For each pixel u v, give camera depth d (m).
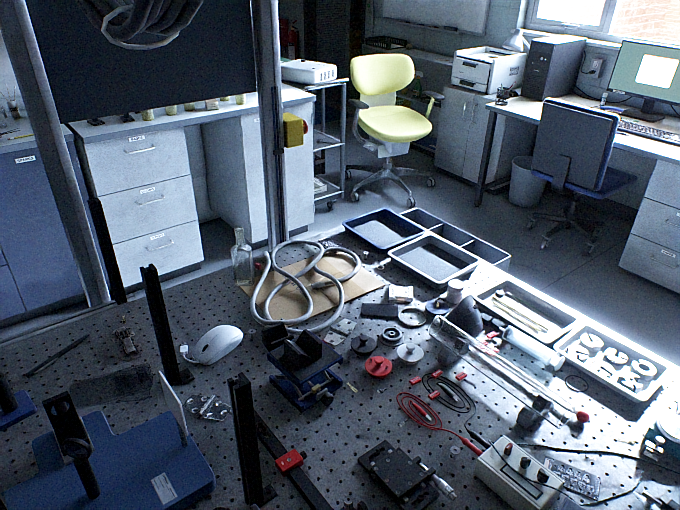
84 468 0.694
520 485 0.742
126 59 1.031
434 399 0.937
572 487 0.788
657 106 3.127
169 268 2.683
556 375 0.994
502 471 0.761
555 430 0.882
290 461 0.798
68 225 1.059
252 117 2.599
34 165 2.147
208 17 1.095
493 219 3.481
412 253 1.365
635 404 0.935
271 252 1.347
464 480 0.797
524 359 1.031
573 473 0.809
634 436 0.874
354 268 1.298
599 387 0.969
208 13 1.091
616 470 0.817
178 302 1.173
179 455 0.793
